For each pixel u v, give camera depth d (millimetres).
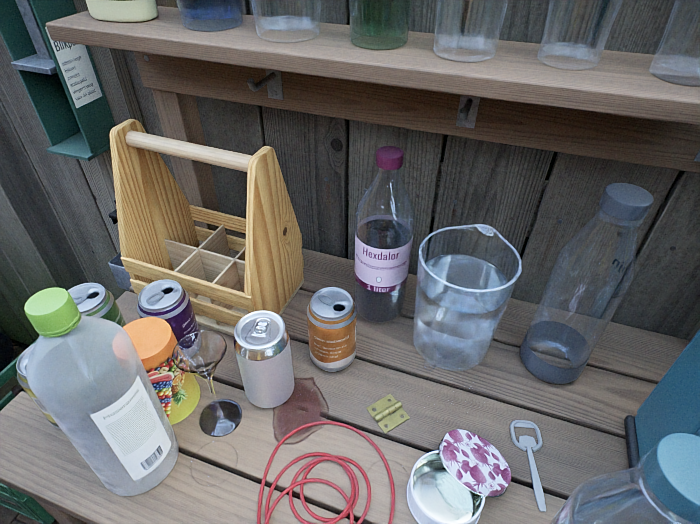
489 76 405
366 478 529
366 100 570
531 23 539
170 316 590
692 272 660
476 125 542
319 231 860
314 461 542
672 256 655
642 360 664
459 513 499
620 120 487
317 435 574
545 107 504
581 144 515
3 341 1631
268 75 578
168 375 541
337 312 581
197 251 716
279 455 555
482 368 652
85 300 595
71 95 732
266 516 498
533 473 536
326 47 467
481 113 532
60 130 824
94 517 502
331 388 626
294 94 599
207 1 660
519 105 512
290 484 529
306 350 675
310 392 621
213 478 534
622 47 525
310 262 825
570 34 533
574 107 395
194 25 529
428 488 518
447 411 600
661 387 520
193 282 641
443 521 492
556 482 532
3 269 1406
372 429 582
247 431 578
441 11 565
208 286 633
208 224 842
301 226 868
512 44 477
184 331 619
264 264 627
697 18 487
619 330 707
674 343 688
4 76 894
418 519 496
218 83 629
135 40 505
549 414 603
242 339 536
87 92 758
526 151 633
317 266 817
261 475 536
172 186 726
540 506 508
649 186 608
